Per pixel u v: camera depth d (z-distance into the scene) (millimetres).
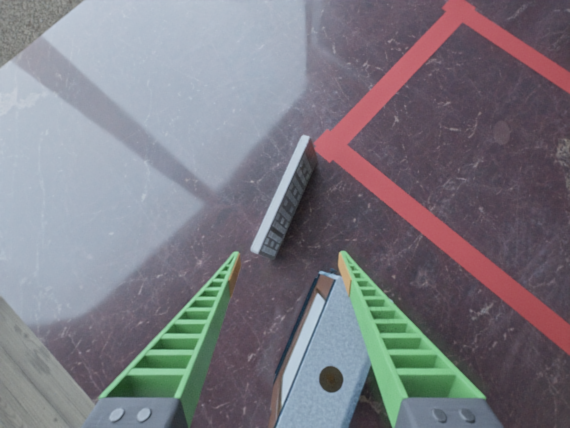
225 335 368
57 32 467
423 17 465
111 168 417
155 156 420
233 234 395
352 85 441
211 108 435
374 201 403
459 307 372
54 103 440
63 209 405
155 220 400
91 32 466
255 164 416
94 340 369
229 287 168
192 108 436
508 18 463
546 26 459
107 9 475
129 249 392
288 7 472
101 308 377
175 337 120
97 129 430
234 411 350
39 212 405
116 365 362
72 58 456
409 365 112
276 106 435
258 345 365
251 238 394
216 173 414
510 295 374
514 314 370
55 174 416
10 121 434
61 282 384
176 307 376
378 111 431
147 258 390
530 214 396
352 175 411
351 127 426
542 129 422
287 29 463
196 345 115
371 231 394
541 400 349
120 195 408
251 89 441
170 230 397
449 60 448
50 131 430
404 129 425
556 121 425
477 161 413
